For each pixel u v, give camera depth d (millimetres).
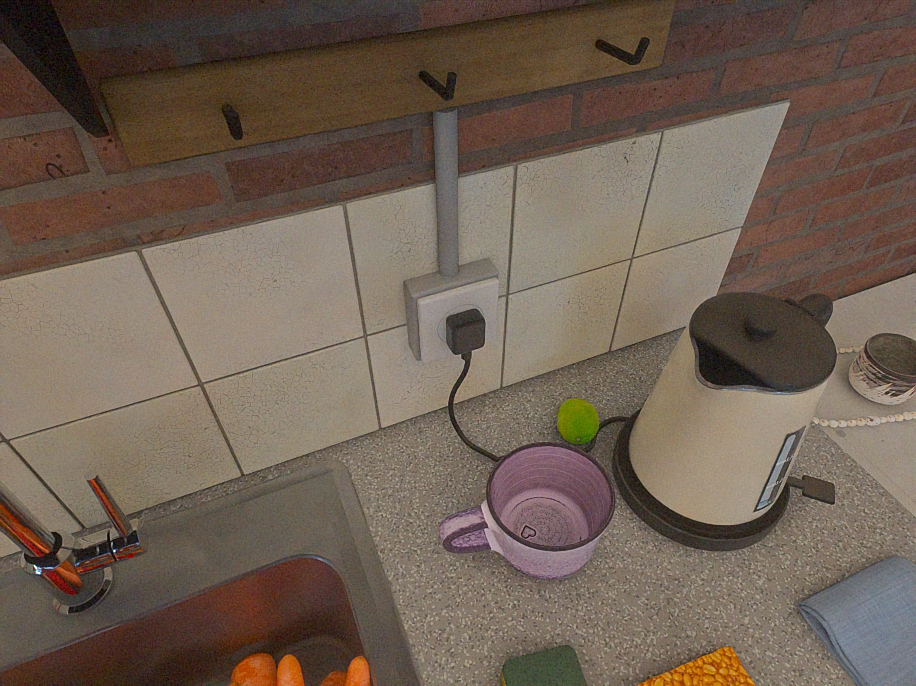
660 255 720
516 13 470
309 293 554
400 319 621
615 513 651
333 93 433
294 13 412
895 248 965
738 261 809
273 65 405
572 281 689
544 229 618
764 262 837
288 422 654
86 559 553
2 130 390
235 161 460
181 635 622
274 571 620
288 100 424
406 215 540
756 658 551
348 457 703
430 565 612
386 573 607
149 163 415
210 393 584
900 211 892
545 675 512
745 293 567
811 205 798
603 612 579
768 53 599
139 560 616
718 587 595
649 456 616
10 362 482
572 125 563
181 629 616
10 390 498
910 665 542
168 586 597
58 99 326
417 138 508
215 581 600
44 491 583
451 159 505
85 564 553
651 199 652
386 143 497
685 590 593
